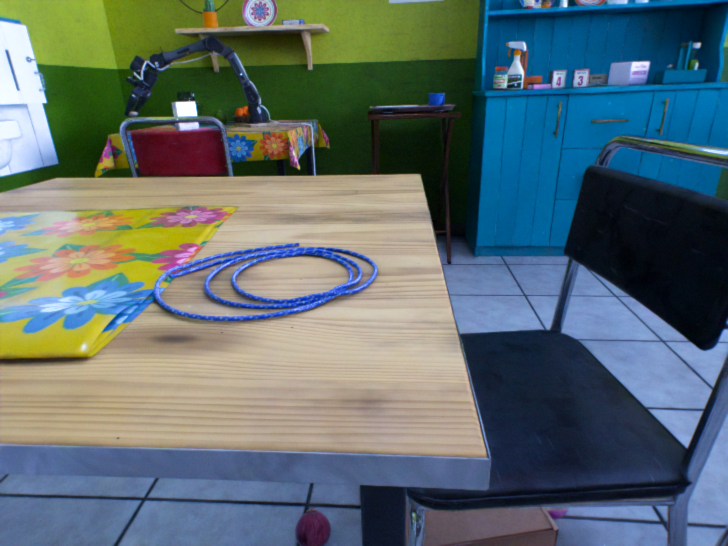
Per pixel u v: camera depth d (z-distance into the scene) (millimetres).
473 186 2708
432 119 2786
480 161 2482
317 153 2911
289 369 308
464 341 906
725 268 524
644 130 2327
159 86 2836
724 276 525
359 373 302
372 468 239
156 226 633
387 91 2748
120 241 573
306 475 244
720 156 572
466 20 2586
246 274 469
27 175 2143
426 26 2611
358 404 272
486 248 2642
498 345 888
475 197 2636
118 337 356
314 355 323
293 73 2751
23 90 1957
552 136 2368
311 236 583
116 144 2072
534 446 641
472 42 2623
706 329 547
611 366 1611
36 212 724
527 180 2456
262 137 2013
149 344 344
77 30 2480
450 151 2846
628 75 2375
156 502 1132
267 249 537
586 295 2144
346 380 295
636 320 1911
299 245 551
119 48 2776
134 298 409
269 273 470
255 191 850
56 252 540
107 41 2729
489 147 2409
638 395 1462
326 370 306
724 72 2589
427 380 293
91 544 1036
